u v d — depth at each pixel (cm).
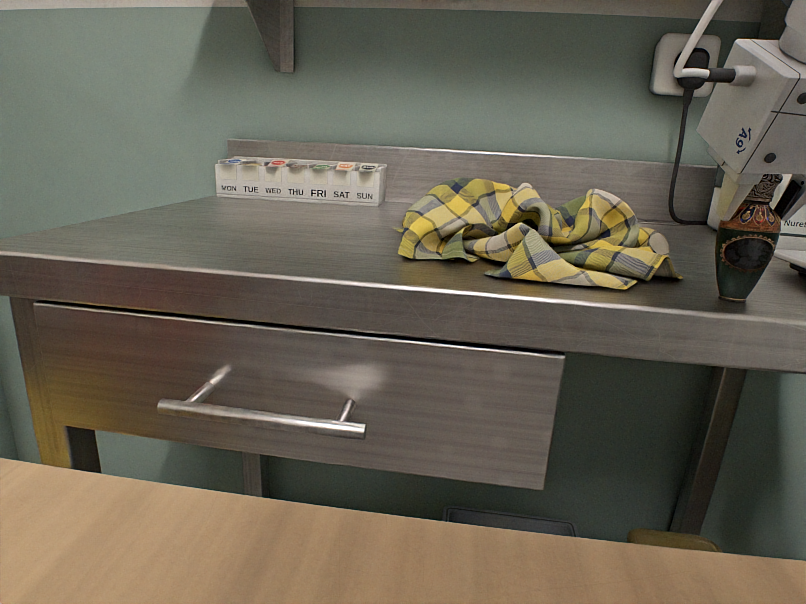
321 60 82.4
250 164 79.8
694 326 34.4
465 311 36.4
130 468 112.9
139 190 93.4
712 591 8.3
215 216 62.1
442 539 9.3
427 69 80.6
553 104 79.4
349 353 39.3
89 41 86.7
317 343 39.4
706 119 32.0
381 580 8.3
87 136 91.8
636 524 98.9
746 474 92.7
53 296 40.9
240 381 41.4
